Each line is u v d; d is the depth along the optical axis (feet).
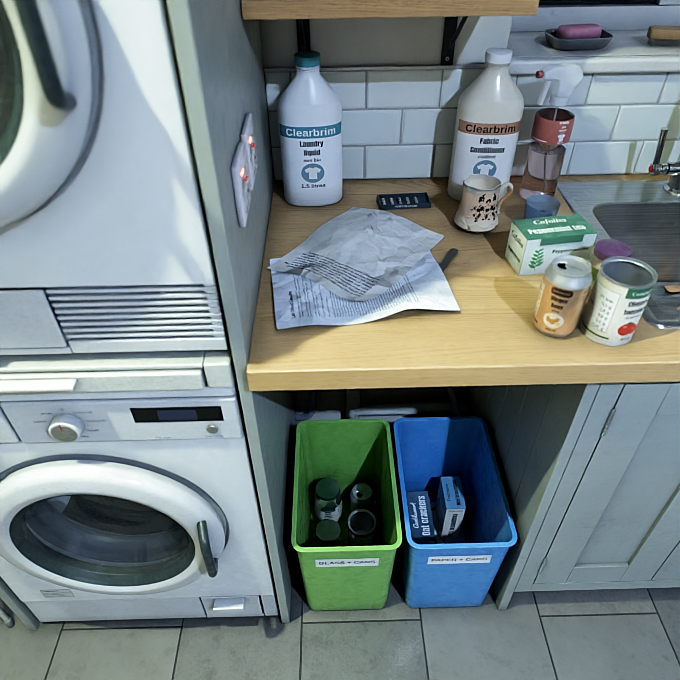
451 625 4.663
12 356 2.784
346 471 5.274
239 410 3.002
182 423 3.027
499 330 2.907
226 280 2.407
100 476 3.167
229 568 4.122
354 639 4.589
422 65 3.698
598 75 3.753
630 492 3.686
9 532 3.491
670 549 4.140
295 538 4.046
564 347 2.806
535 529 3.912
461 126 3.620
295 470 4.482
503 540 4.254
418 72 3.715
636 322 2.744
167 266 2.393
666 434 3.299
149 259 2.368
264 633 4.630
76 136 1.914
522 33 4.122
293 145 3.614
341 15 2.776
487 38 3.611
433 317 2.991
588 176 4.209
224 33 2.322
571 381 2.793
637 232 4.032
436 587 4.485
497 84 3.437
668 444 3.361
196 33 1.827
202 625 4.682
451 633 4.617
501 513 4.304
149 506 3.325
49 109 1.818
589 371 2.750
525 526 3.998
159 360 2.753
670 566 4.313
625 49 3.791
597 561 4.289
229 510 3.623
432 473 5.322
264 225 3.546
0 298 2.483
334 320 2.960
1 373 2.748
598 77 3.761
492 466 4.534
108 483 3.176
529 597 4.829
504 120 3.531
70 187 2.149
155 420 3.002
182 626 4.685
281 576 4.153
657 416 3.191
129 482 3.202
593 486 3.585
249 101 3.003
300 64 3.364
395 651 4.518
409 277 3.252
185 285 2.489
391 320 2.975
